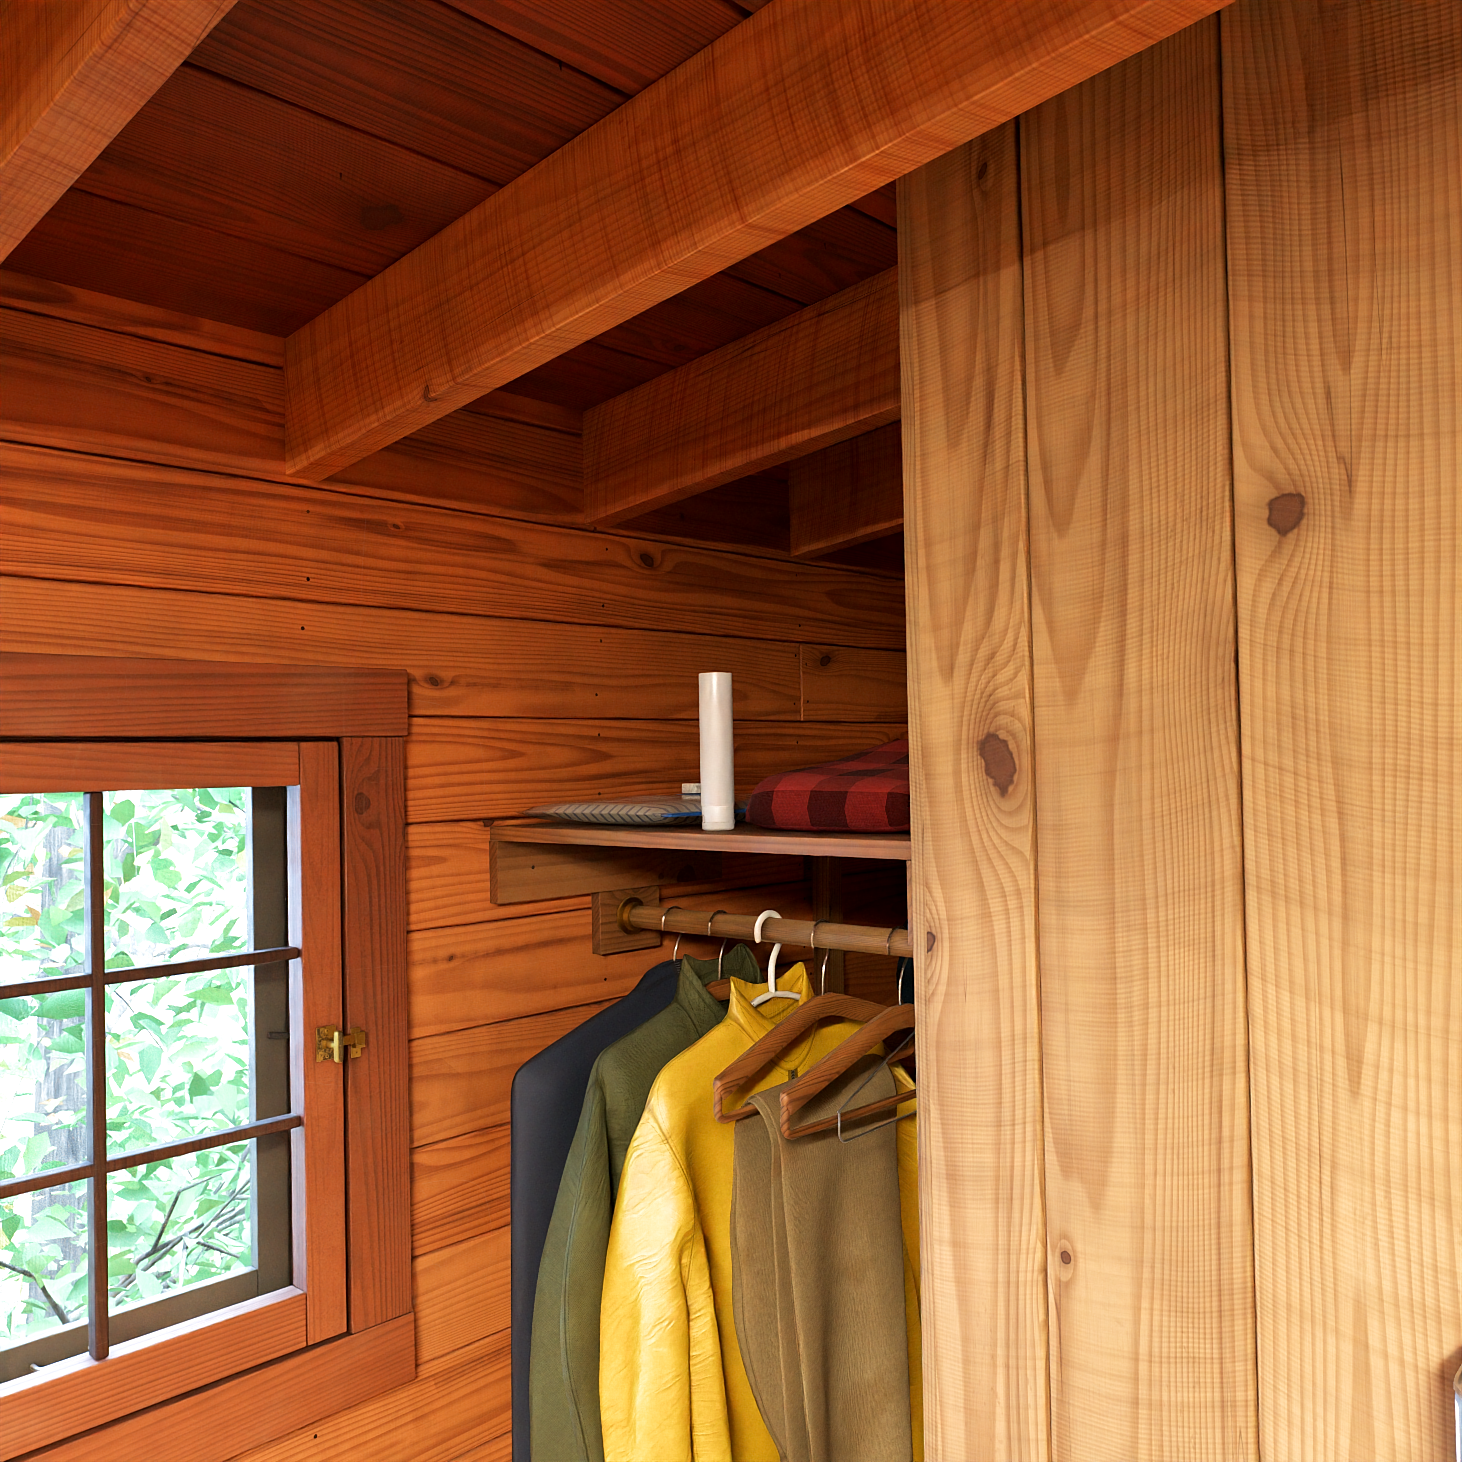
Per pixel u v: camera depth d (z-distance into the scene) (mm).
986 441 1183
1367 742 960
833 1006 1648
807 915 2220
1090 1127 1112
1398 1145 945
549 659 1814
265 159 1158
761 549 2158
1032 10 853
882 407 1509
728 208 1039
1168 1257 1065
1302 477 993
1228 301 1035
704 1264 1501
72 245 1270
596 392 1805
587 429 1865
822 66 974
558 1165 1632
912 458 1237
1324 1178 981
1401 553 945
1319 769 984
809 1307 1523
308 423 1489
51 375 1334
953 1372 1206
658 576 1978
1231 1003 1029
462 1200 1680
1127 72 1090
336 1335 1537
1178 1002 1059
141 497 1399
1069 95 1127
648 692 1955
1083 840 1117
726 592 2091
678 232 1078
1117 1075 1095
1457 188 920
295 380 1510
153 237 1271
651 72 1088
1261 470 1014
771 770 2162
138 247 1287
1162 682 1069
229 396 1476
